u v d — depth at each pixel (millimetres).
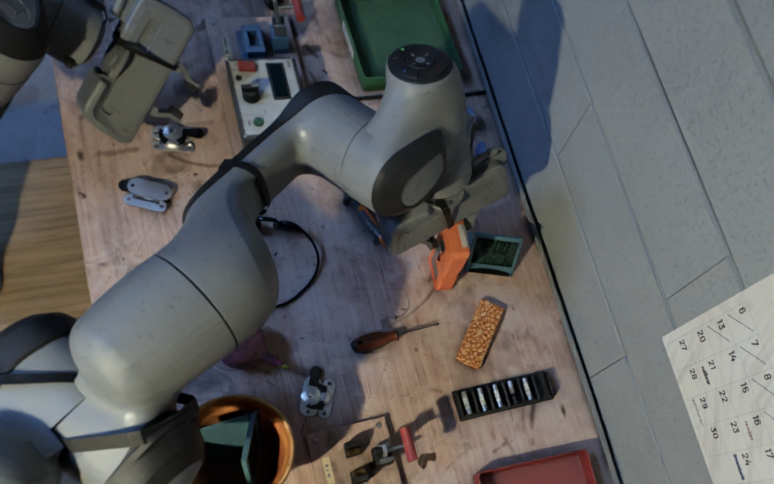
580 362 1029
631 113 788
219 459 842
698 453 802
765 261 635
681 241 749
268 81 968
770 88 589
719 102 649
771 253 626
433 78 620
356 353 946
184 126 976
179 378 531
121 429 535
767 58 583
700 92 671
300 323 936
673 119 721
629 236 847
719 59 637
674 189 742
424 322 990
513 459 964
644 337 862
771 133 596
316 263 970
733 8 610
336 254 983
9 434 506
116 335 491
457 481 931
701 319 741
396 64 625
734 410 720
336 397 919
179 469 561
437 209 819
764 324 650
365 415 922
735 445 730
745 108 619
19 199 1032
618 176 844
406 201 670
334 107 654
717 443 760
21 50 662
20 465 493
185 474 574
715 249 698
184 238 541
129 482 538
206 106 996
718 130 658
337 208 1006
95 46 775
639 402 909
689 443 816
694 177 706
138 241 907
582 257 976
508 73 1083
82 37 752
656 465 901
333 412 911
